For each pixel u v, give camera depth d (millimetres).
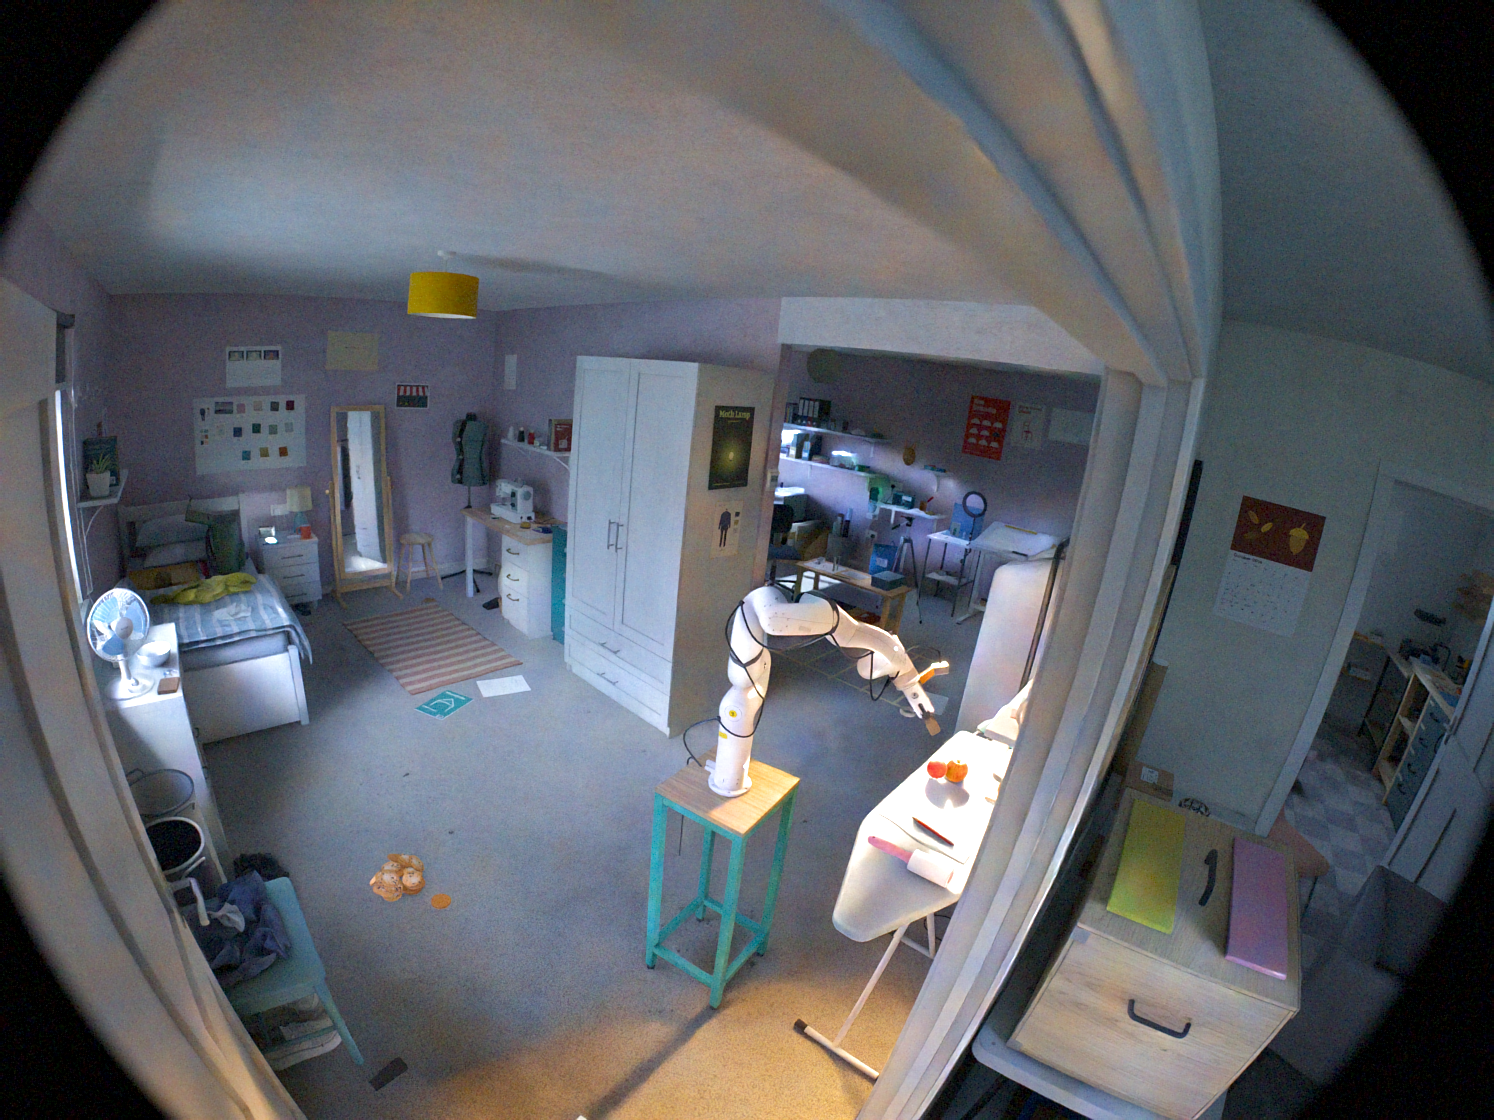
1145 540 670
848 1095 1472
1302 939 1866
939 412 6142
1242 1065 675
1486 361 909
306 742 2763
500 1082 1386
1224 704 1800
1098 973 869
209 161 1010
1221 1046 707
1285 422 1573
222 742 2581
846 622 1601
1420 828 1735
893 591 4875
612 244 2147
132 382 3121
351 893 1948
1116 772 2020
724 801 1662
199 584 2773
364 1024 1450
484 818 2517
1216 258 806
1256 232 915
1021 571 2132
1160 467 647
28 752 301
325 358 4171
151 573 3082
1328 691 1535
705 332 3526
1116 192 171
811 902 2281
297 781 2469
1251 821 1703
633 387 3120
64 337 1534
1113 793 1902
